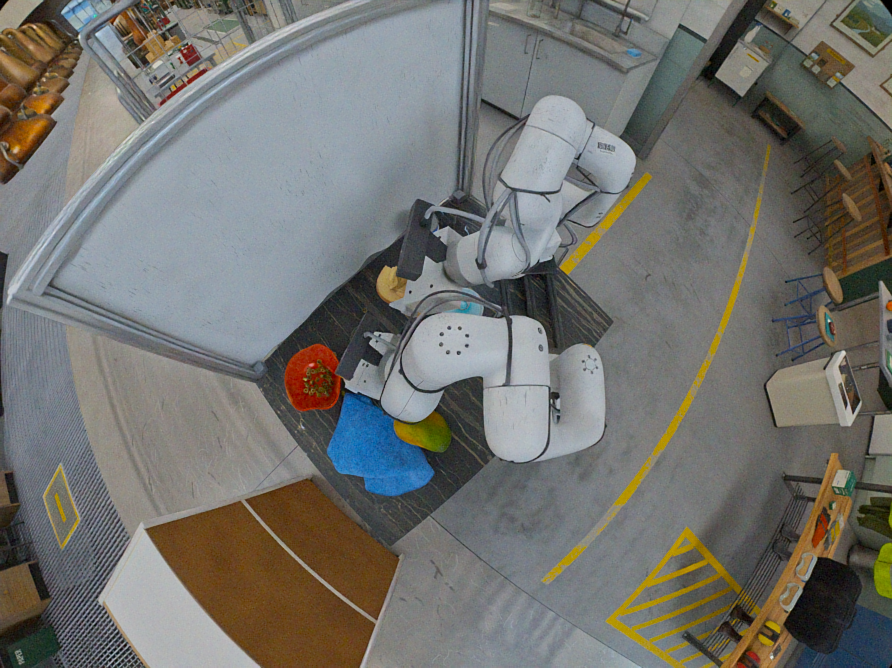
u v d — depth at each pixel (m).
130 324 0.339
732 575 1.120
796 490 1.225
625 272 1.661
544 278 0.848
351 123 0.447
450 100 0.565
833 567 0.605
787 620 0.635
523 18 1.121
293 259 0.627
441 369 0.336
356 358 0.552
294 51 0.242
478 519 1.348
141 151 0.197
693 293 1.631
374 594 0.815
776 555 1.016
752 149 2.169
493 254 0.414
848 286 1.403
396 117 0.509
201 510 0.567
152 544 0.359
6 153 2.598
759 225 1.826
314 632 0.487
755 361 1.505
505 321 0.354
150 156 0.208
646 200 1.813
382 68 0.385
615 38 1.119
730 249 1.734
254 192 0.418
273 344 0.795
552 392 0.564
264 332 0.718
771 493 1.249
